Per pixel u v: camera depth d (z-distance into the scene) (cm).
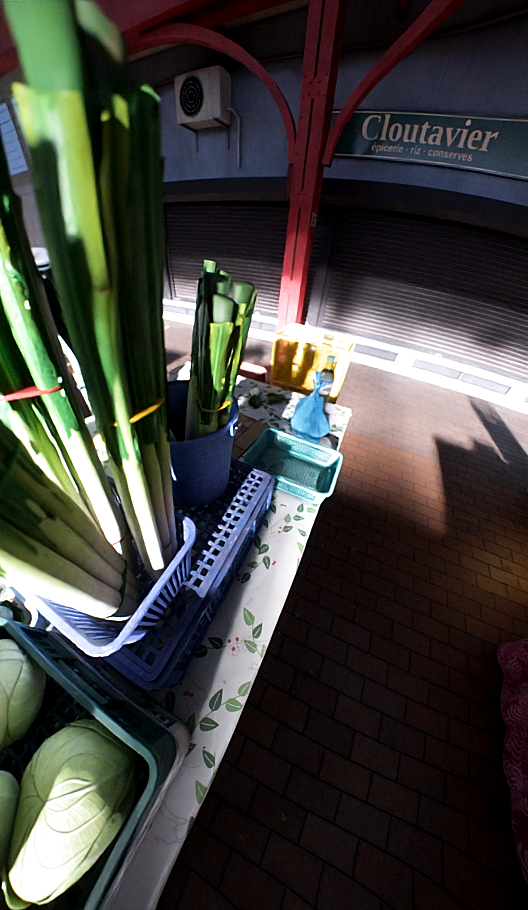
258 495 68.8
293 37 208.1
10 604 53.9
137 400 22.0
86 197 10.7
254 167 314.8
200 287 44.7
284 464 102.5
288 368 184.7
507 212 223.0
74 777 23.2
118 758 26.9
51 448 27.4
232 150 309.8
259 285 434.7
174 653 42.1
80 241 11.7
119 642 29.1
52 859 18.5
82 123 8.7
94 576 28.0
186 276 484.6
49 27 7.0
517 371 334.0
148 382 21.7
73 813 20.9
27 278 17.9
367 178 273.8
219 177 340.2
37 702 30.6
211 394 36.6
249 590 66.0
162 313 20.7
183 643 43.4
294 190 248.8
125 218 13.3
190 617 45.9
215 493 63.2
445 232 279.2
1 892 20.2
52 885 18.1
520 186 212.5
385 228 306.1
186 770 39.8
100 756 25.8
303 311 430.6
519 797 75.3
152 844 31.7
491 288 292.2
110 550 32.0
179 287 506.9
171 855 31.0
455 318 334.2
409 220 288.6
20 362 22.5
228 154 315.1
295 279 311.6
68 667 36.0
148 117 11.6
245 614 61.6
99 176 11.6
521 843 68.2
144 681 38.6
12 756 29.9
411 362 395.5
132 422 21.4
